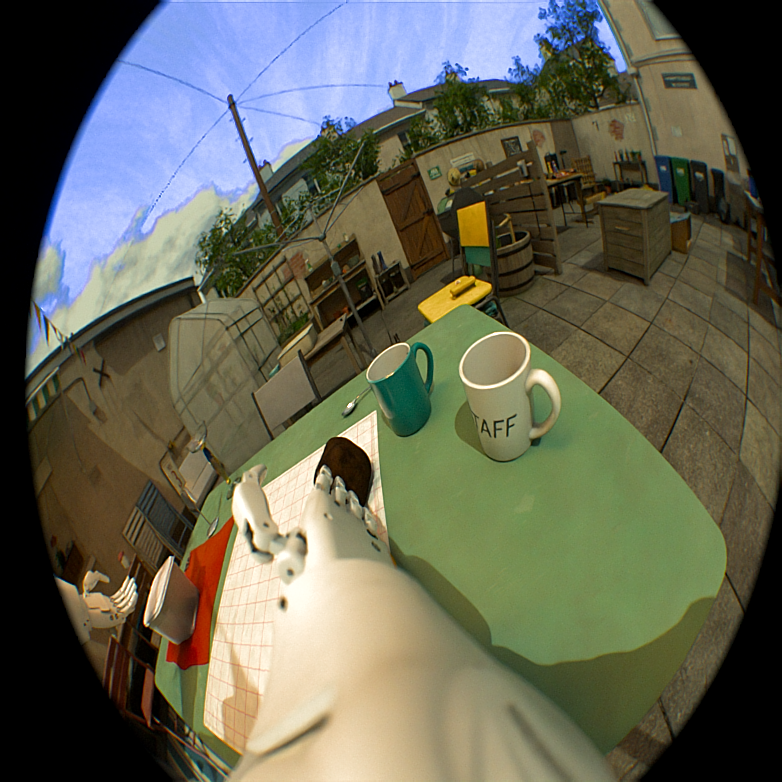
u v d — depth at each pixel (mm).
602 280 1514
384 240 4293
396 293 4435
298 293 4282
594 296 1445
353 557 109
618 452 159
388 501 285
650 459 126
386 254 4404
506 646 117
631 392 791
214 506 546
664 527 83
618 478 144
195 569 345
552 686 74
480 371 265
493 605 147
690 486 322
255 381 1750
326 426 513
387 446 362
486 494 226
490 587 159
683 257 891
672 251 1055
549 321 1570
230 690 119
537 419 251
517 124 3629
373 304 4722
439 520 233
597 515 140
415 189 4025
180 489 376
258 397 1033
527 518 183
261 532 92
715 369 352
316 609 53
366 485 295
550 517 170
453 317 572
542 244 1999
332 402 588
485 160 3953
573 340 1292
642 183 2243
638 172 2353
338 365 3365
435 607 61
